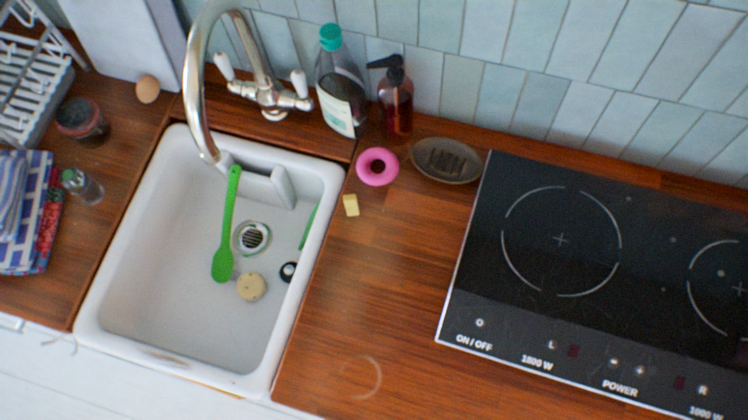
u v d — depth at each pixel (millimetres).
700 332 910
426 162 1092
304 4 946
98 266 1078
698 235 965
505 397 953
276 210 1280
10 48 961
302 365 986
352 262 1046
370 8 907
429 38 930
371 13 916
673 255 956
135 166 1136
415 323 1002
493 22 855
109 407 1855
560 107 996
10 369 1913
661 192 995
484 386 960
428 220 1067
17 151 1096
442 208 1074
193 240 1264
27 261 1018
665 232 970
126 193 1117
